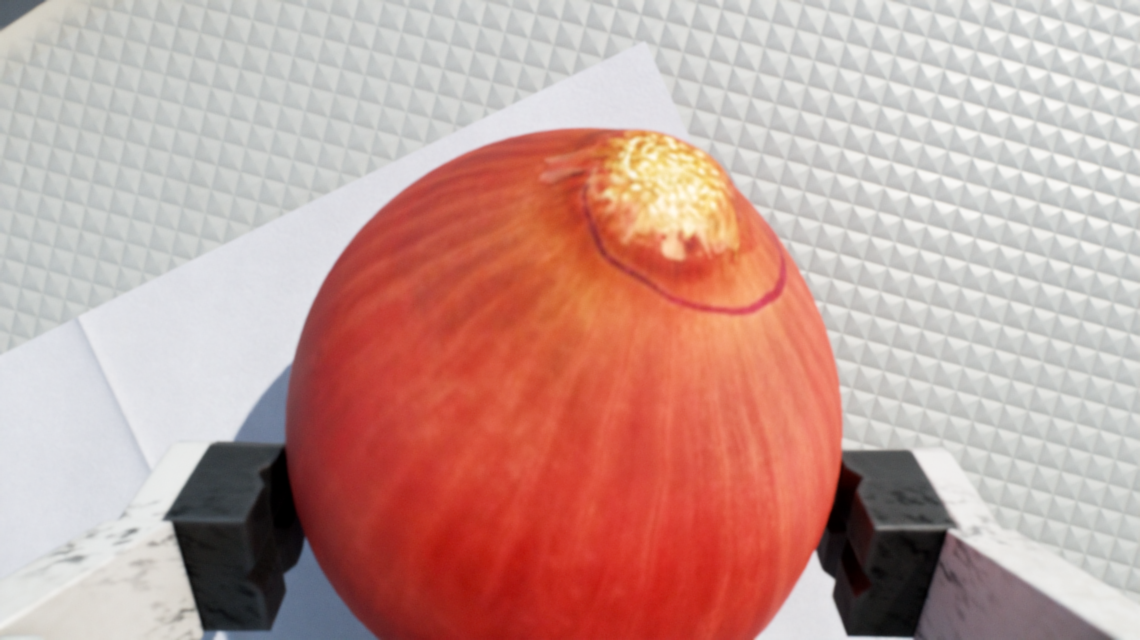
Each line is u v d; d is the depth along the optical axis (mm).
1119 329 142
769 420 77
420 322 76
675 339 72
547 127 143
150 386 149
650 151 73
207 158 146
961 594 89
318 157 146
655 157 73
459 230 78
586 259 71
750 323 76
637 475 72
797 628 147
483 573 75
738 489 76
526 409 72
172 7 145
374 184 145
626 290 71
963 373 143
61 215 148
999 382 143
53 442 150
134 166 147
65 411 150
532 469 72
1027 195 141
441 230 79
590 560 74
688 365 73
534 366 72
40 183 148
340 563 85
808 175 142
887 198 142
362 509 79
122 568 84
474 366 73
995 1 140
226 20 145
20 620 75
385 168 145
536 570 74
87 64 146
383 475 77
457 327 74
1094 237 141
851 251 143
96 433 150
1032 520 144
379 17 144
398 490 76
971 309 143
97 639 84
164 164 147
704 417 73
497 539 74
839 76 141
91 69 146
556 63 143
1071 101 140
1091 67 140
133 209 147
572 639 77
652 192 71
